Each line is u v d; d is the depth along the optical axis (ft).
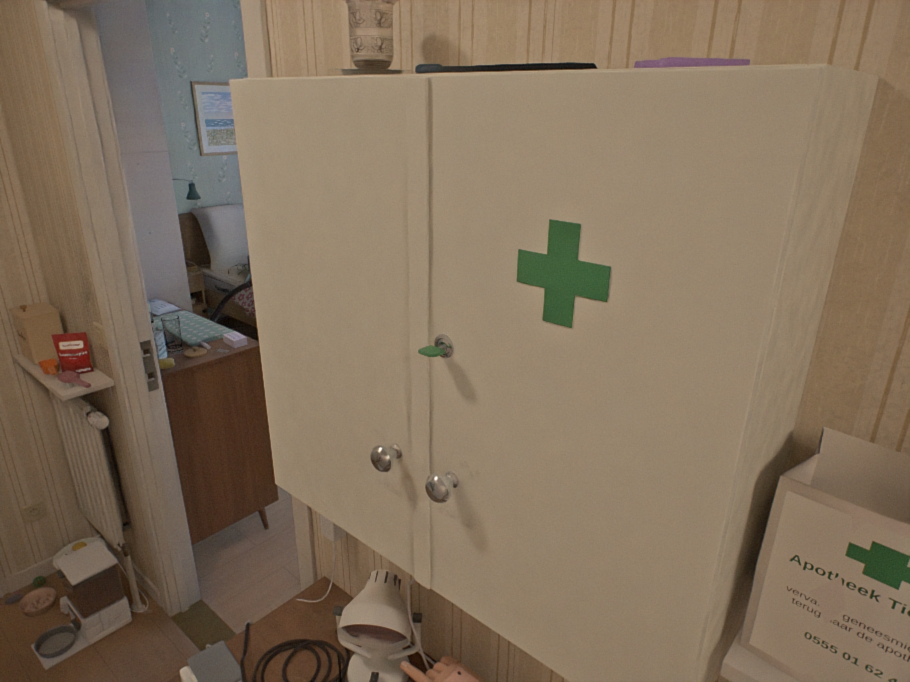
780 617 1.792
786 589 1.757
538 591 2.116
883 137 1.709
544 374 1.841
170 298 9.856
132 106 8.740
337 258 2.350
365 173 2.118
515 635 2.261
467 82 1.739
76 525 8.336
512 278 1.822
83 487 7.612
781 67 1.234
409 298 2.143
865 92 1.581
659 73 1.390
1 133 6.663
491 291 1.889
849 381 1.931
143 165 9.048
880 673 1.629
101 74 5.534
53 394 7.400
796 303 1.581
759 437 1.651
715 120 1.339
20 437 7.546
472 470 2.170
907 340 1.801
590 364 1.724
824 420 2.010
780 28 1.798
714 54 1.931
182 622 7.455
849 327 1.890
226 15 15.878
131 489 7.279
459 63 2.572
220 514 8.245
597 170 1.552
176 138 15.692
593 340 1.696
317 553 4.607
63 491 8.095
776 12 1.794
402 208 2.046
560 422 1.851
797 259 1.460
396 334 2.242
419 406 2.244
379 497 2.605
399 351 2.257
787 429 1.974
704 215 1.409
